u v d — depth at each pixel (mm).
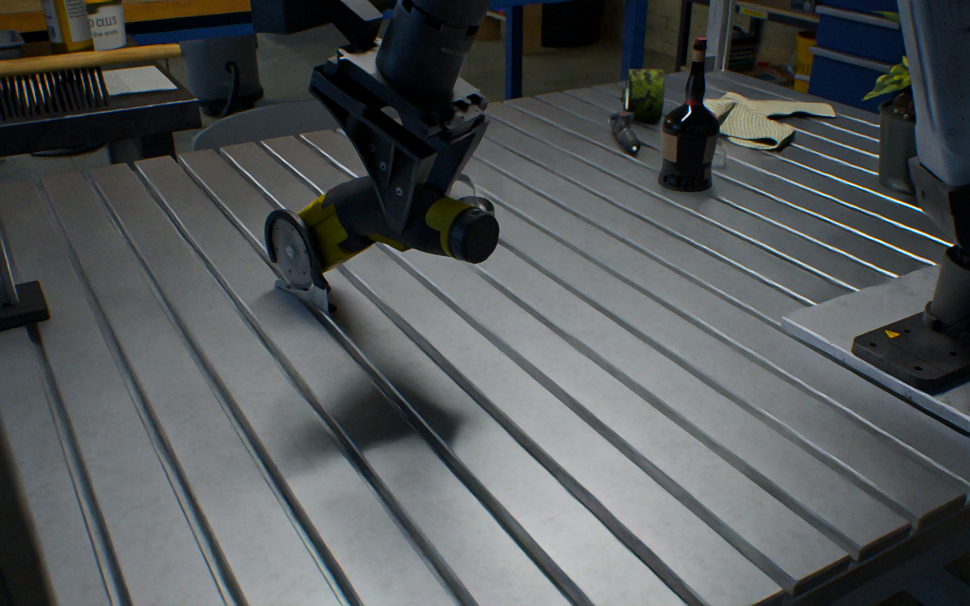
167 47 1337
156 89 1410
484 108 673
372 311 791
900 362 675
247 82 4234
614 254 893
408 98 615
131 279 845
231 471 598
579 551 533
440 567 532
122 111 1319
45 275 853
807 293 820
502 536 544
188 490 590
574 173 1094
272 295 817
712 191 1042
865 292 796
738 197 1025
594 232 940
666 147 1029
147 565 523
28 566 263
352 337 751
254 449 639
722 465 603
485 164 1138
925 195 691
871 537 543
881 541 542
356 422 646
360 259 883
